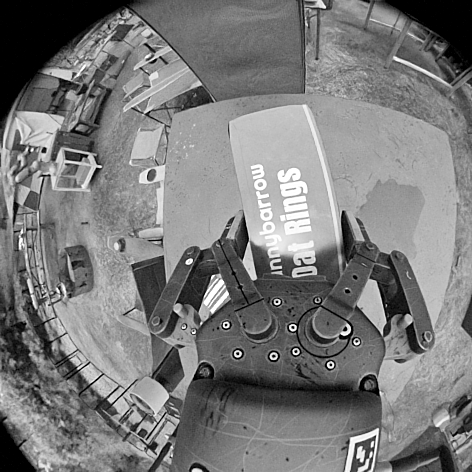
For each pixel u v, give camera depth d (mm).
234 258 90
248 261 433
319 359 59
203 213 427
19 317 2546
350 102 280
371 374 51
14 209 1579
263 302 68
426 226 317
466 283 1033
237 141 110
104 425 3625
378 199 336
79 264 1734
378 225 350
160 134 916
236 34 144
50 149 835
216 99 425
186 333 79
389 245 354
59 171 976
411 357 57
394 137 281
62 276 1828
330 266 119
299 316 71
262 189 116
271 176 112
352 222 106
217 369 61
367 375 53
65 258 1853
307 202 112
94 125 1309
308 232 117
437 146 244
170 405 2065
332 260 118
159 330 73
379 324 402
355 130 303
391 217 338
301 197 112
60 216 2013
